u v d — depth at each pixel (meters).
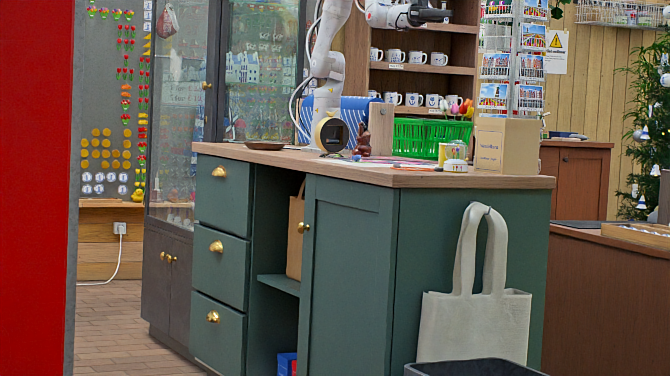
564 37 7.703
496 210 2.989
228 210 3.826
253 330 3.718
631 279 3.506
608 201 8.023
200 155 4.071
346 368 3.072
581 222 4.032
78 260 6.249
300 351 3.313
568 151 7.131
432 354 2.856
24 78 1.757
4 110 1.747
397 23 3.415
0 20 1.732
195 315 4.102
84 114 6.197
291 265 3.652
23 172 1.769
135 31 6.287
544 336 3.981
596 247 3.688
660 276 3.371
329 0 3.663
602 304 3.651
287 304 3.768
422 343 2.876
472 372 2.914
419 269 2.893
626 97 8.011
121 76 6.273
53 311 1.812
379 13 3.471
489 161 3.063
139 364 4.412
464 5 7.123
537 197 3.049
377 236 2.925
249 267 3.703
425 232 2.891
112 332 4.973
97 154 6.243
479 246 2.975
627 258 3.528
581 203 7.229
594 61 7.846
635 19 7.705
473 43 7.030
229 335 3.807
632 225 3.687
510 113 4.663
